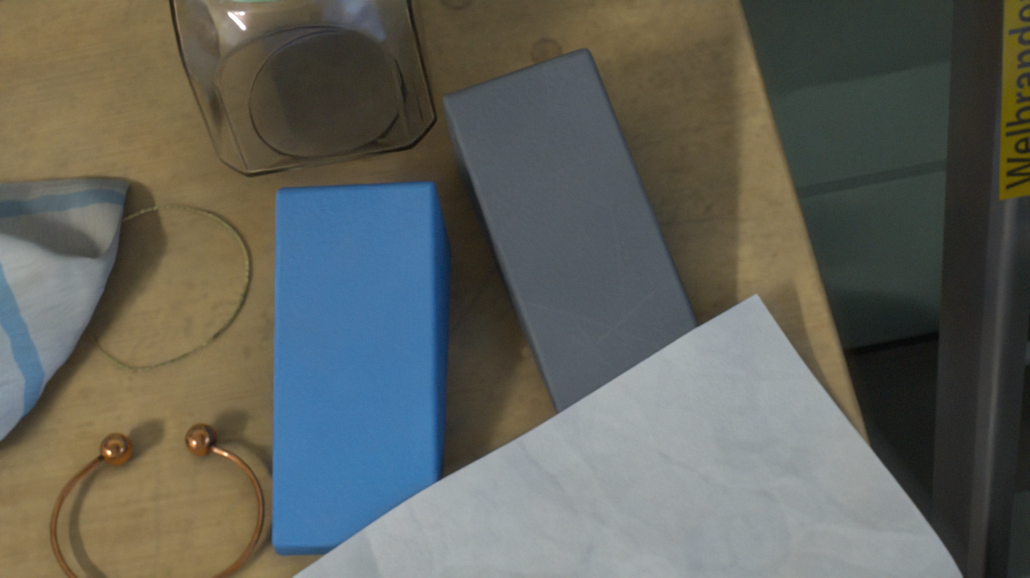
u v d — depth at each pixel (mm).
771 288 636
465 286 651
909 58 1299
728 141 669
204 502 619
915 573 578
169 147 697
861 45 1281
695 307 636
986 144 932
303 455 608
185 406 639
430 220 622
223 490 621
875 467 597
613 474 605
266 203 679
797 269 639
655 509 598
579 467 606
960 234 1012
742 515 594
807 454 602
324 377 613
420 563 593
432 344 612
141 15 732
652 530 595
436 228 624
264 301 657
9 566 615
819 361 620
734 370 616
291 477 606
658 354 617
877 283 1506
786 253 643
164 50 722
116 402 643
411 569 593
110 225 670
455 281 652
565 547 595
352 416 609
